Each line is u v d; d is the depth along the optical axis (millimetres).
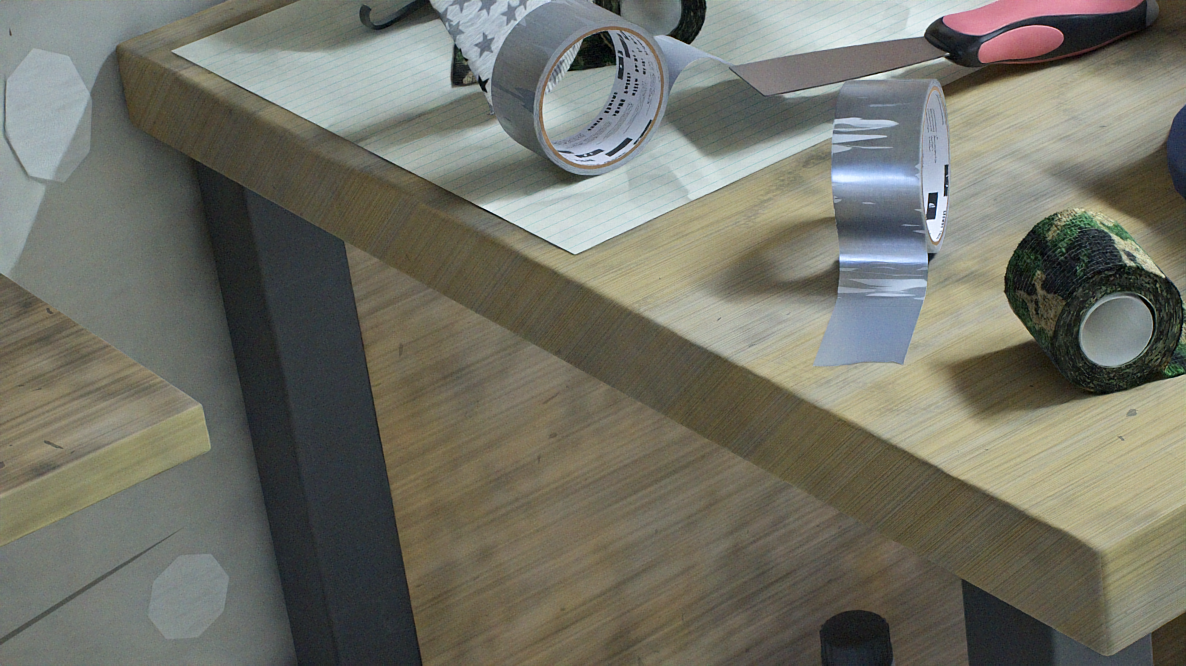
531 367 1772
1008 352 1227
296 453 1664
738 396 1253
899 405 1203
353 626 1720
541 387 1781
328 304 1645
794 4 1537
